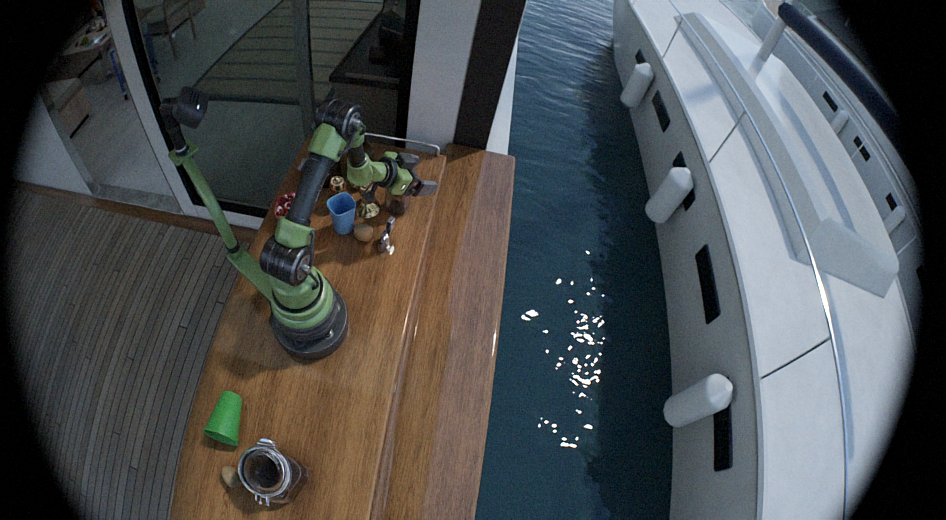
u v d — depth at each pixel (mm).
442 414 923
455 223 1209
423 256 1136
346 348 908
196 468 691
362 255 1038
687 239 2993
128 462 1258
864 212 2521
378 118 1595
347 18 3322
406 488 820
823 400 1847
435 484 834
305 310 757
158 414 1425
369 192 971
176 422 1433
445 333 1030
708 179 2758
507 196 1296
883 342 2247
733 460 1844
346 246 1044
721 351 2284
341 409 834
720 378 2022
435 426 906
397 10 1520
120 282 1696
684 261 3011
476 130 1337
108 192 1963
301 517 693
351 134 670
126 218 1898
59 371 1341
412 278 1027
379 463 793
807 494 1495
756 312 2114
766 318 2105
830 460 1617
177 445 1380
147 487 1230
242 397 802
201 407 766
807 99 3687
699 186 2888
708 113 3280
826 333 2145
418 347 1000
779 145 2795
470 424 920
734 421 1958
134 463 1267
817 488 1514
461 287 1104
